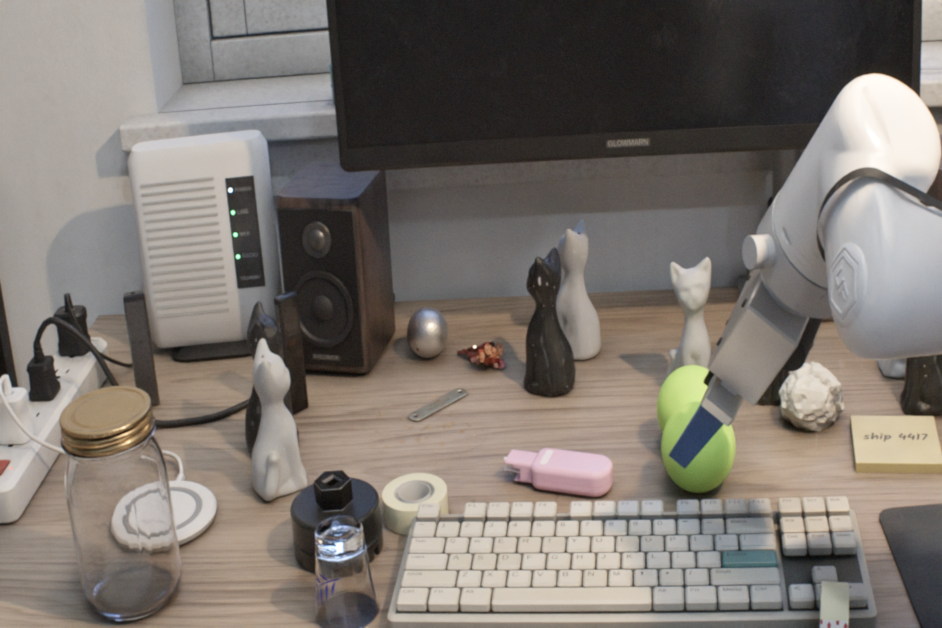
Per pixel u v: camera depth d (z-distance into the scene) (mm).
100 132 1528
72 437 1014
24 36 1500
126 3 1478
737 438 1222
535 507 1092
